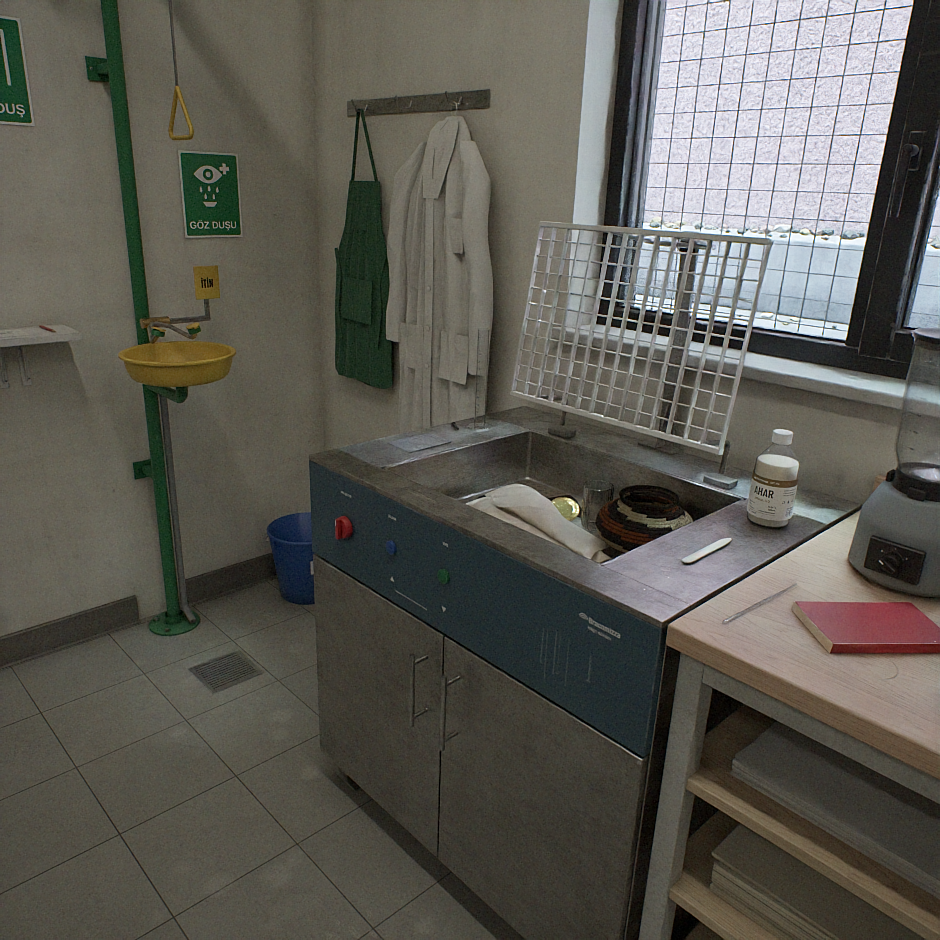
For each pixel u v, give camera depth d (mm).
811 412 1650
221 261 2616
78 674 2452
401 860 1820
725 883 1237
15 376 2287
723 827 1394
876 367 1655
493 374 2325
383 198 2525
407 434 1919
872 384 1571
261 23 2494
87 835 1858
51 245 2258
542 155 2024
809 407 1651
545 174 2030
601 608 1202
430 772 1658
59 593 2548
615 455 1821
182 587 2712
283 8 2528
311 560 2818
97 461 2516
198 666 2509
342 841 1867
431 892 1741
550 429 1963
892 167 1555
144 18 2263
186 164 2449
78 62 2180
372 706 1779
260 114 2571
